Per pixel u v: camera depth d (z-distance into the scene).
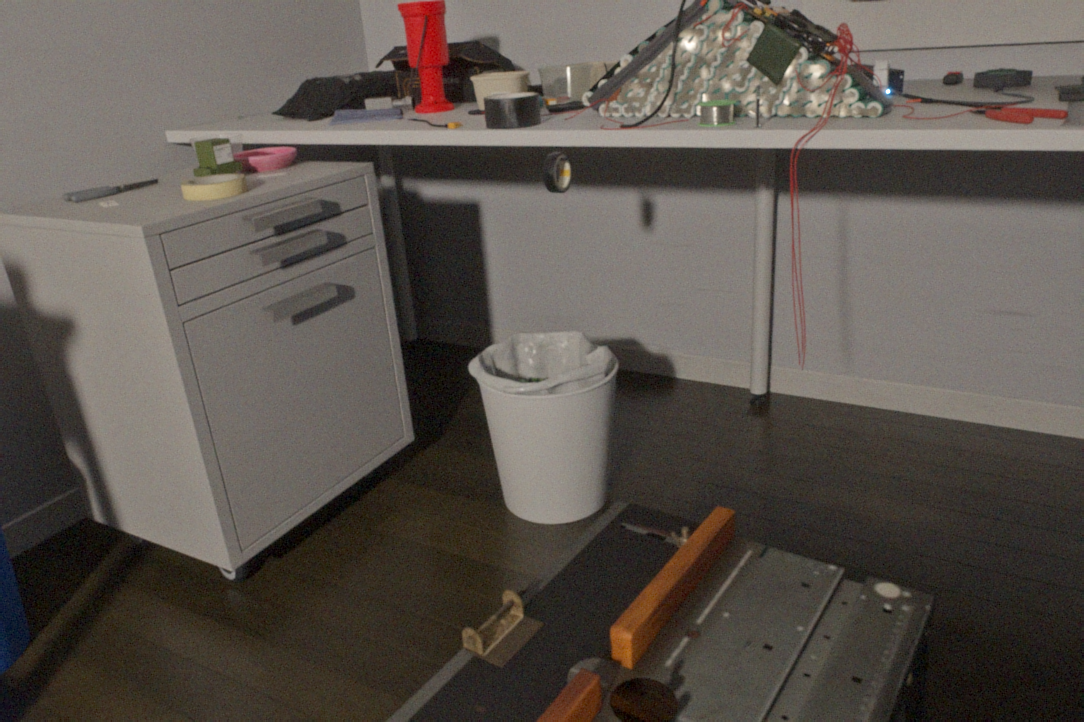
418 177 2.375
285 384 1.433
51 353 1.411
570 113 1.536
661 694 1.155
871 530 1.507
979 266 1.734
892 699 0.735
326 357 1.512
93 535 1.680
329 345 1.515
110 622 1.421
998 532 1.475
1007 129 1.022
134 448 1.392
